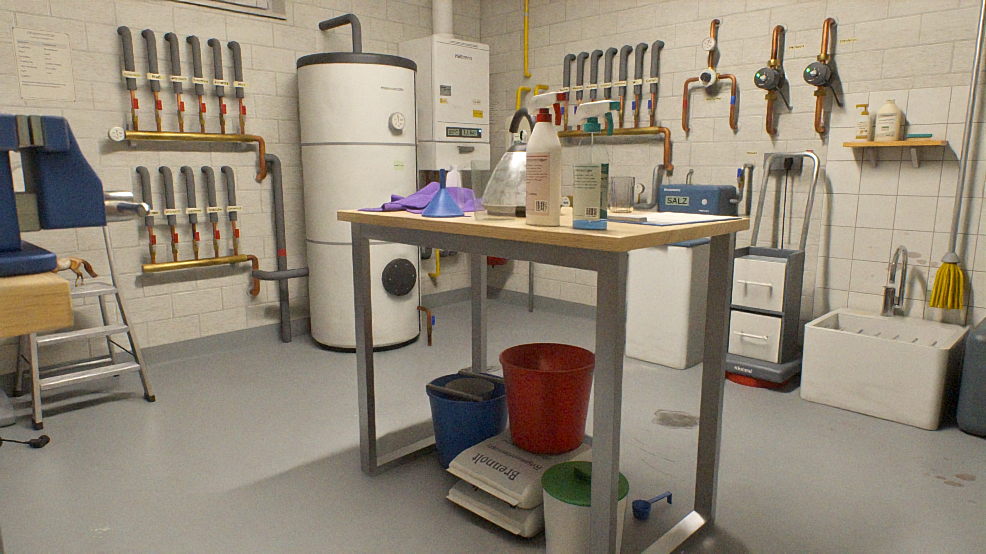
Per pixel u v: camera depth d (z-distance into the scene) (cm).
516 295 446.2
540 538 168.5
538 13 401.2
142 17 290.5
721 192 310.2
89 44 277.2
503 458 179.2
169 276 313.0
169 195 300.6
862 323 279.8
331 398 269.8
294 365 313.9
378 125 313.9
